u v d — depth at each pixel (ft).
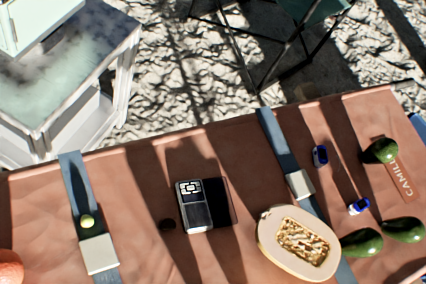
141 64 5.306
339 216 3.026
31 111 2.548
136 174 2.682
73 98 2.818
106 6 3.194
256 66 5.927
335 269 2.529
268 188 2.952
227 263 2.582
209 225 2.613
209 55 5.750
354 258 2.871
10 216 2.295
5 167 4.093
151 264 2.436
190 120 5.103
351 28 7.207
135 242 2.472
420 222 2.838
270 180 2.990
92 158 2.629
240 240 2.694
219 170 2.898
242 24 6.301
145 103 5.024
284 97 5.790
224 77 5.628
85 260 2.286
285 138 3.222
